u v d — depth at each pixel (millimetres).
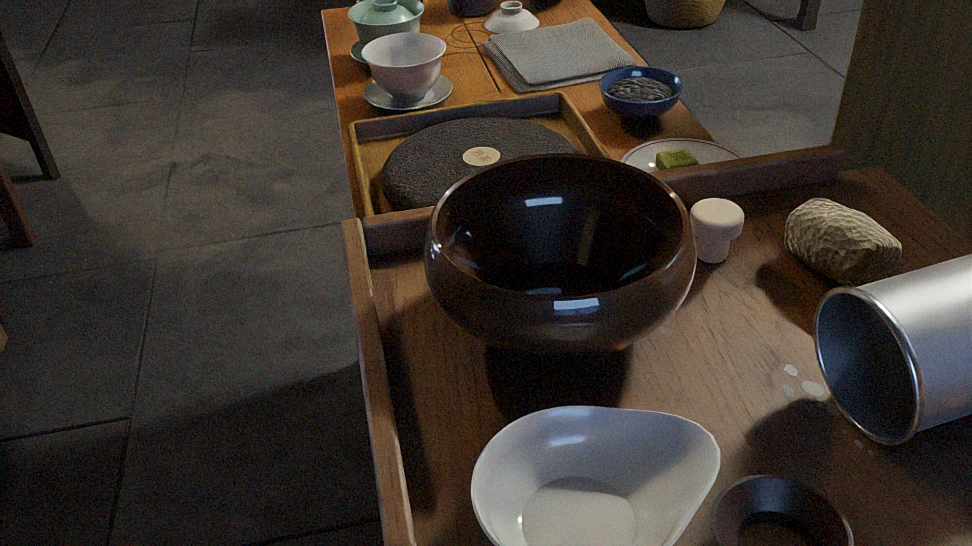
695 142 801
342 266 1737
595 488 381
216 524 1249
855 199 562
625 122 870
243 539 1226
